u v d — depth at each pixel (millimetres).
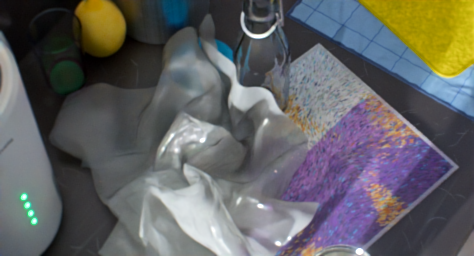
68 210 979
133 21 1073
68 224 970
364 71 1094
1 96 774
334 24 1129
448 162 1030
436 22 1135
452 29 1130
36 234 910
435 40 1120
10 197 833
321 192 1003
